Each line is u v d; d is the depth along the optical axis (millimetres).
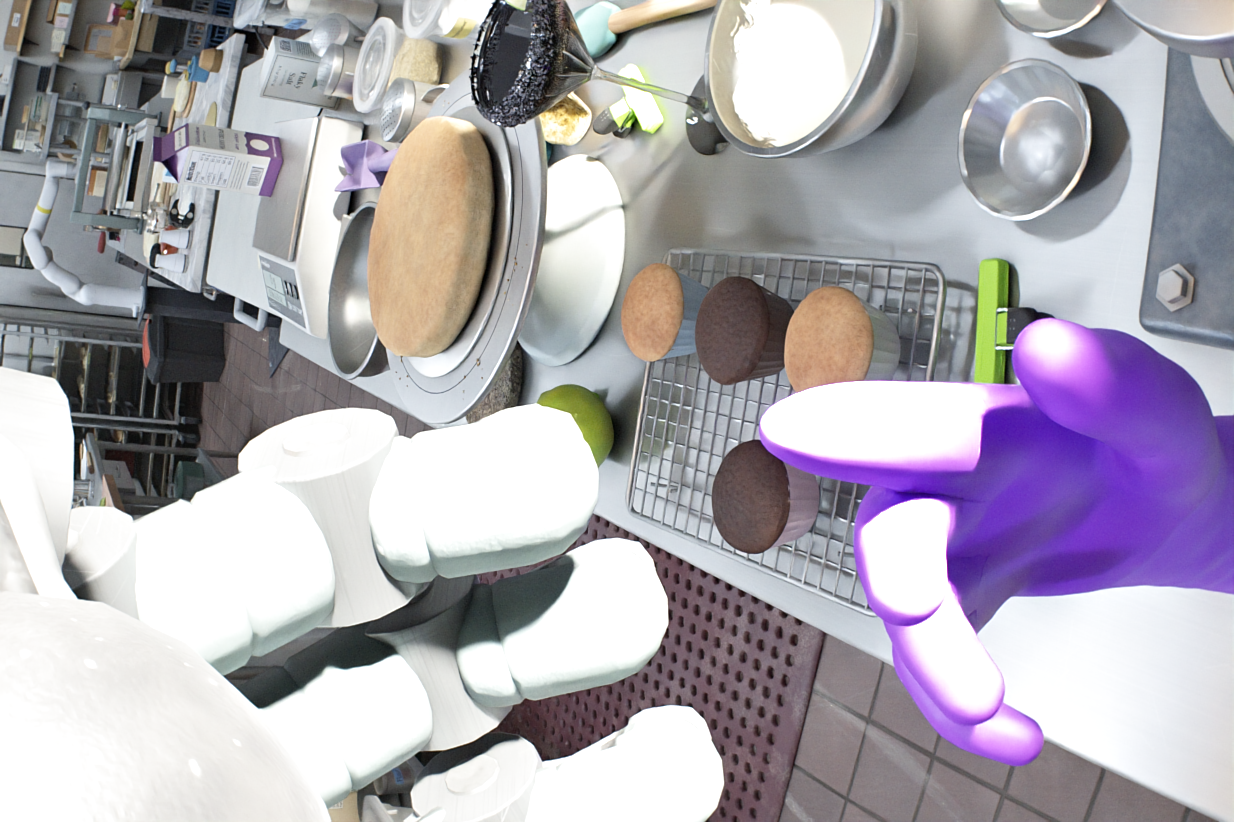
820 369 554
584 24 907
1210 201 399
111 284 6915
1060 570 301
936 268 545
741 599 2034
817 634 1856
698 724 124
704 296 701
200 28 6295
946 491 244
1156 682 428
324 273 1442
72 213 3647
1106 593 459
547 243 864
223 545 91
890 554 216
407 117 1054
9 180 6362
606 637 113
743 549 603
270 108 2177
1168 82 418
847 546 588
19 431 62
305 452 100
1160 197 422
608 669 115
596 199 855
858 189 627
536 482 101
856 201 628
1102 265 476
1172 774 412
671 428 772
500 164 782
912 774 1635
